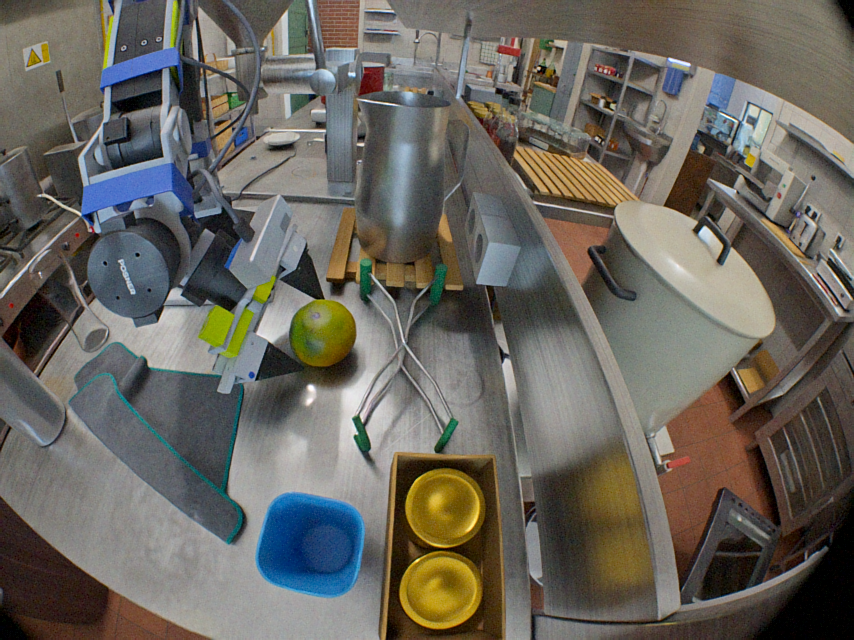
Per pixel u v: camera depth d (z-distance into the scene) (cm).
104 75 18.0
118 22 17.9
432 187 40.9
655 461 42.9
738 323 28.5
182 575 16.3
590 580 12.5
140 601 12.7
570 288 25.2
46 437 20.0
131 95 19.6
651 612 6.8
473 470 26.9
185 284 25.4
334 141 64.4
